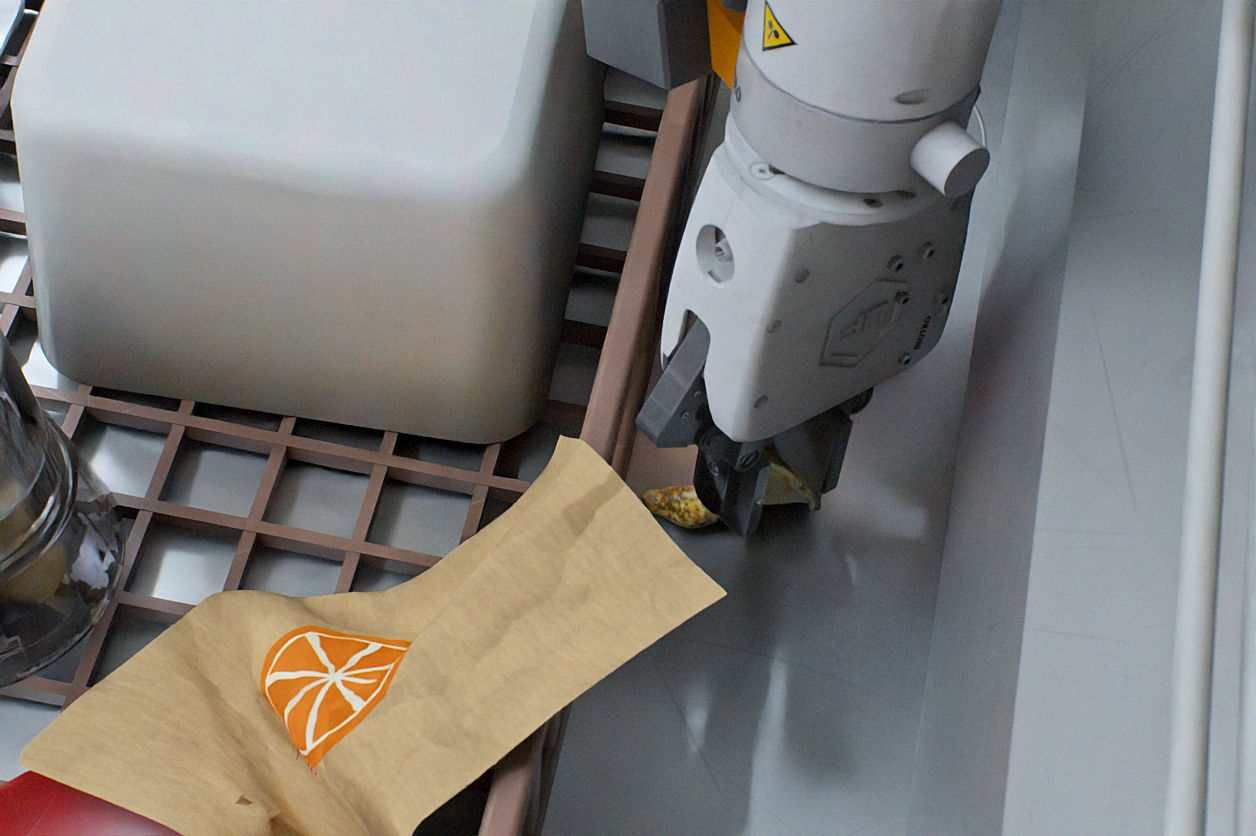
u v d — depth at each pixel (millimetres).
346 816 776
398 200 773
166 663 806
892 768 822
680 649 844
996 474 732
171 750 764
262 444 873
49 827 773
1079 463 606
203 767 762
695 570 738
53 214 806
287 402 870
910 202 716
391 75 792
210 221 795
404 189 771
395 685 729
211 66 790
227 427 873
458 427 867
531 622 732
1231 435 574
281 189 777
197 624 822
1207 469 528
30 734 812
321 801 784
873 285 751
